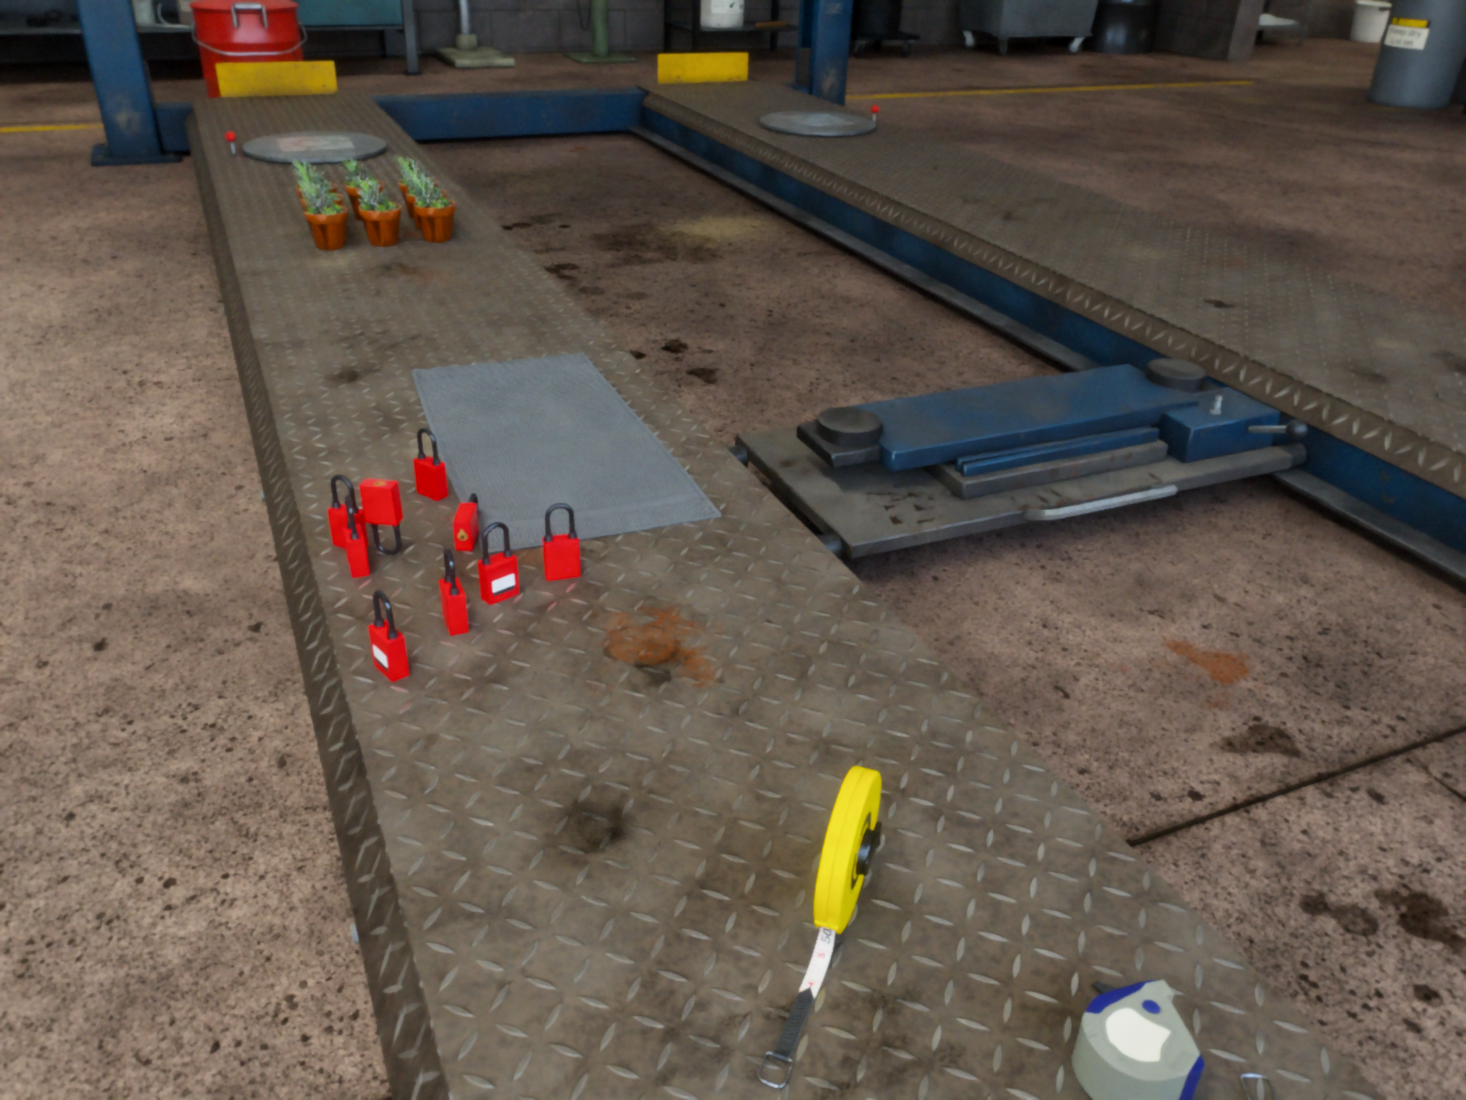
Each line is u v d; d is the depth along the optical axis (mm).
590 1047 824
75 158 3954
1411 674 1557
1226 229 3637
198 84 5352
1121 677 1529
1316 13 8883
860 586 1380
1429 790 1353
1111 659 1564
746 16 7094
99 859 1190
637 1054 820
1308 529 1909
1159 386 1990
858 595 1362
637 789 1059
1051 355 2467
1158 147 4799
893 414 1845
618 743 1115
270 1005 1045
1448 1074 1024
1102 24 7570
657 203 3681
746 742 1122
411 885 950
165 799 1270
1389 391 1995
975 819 1040
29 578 1648
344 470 1599
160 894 1153
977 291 2790
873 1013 857
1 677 1448
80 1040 1007
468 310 2201
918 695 1197
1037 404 1901
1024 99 5797
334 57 6259
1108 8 7515
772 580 1385
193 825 1237
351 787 1082
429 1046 833
